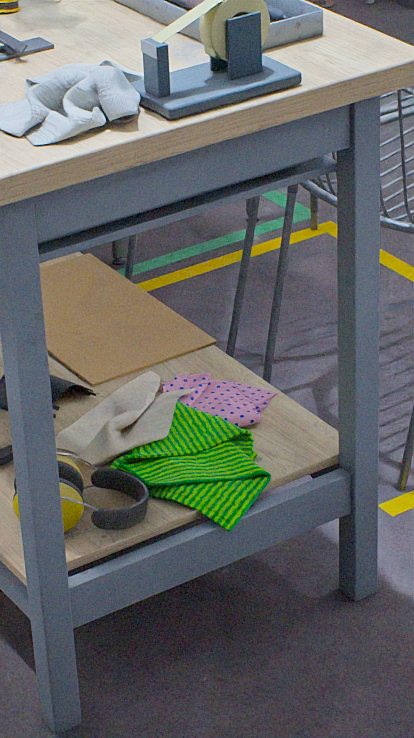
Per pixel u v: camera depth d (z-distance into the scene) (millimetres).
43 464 2470
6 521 2715
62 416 2965
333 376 3535
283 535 2790
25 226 2306
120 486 2753
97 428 2927
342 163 2589
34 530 2508
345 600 2930
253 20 2370
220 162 2447
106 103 2307
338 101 2439
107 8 2708
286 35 2541
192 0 2652
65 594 2582
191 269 3945
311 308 3774
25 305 2353
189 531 2703
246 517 2732
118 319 3227
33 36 2617
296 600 2935
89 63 2515
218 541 2720
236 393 2988
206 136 2344
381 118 3416
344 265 2662
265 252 4002
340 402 2783
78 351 3134
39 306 2365
